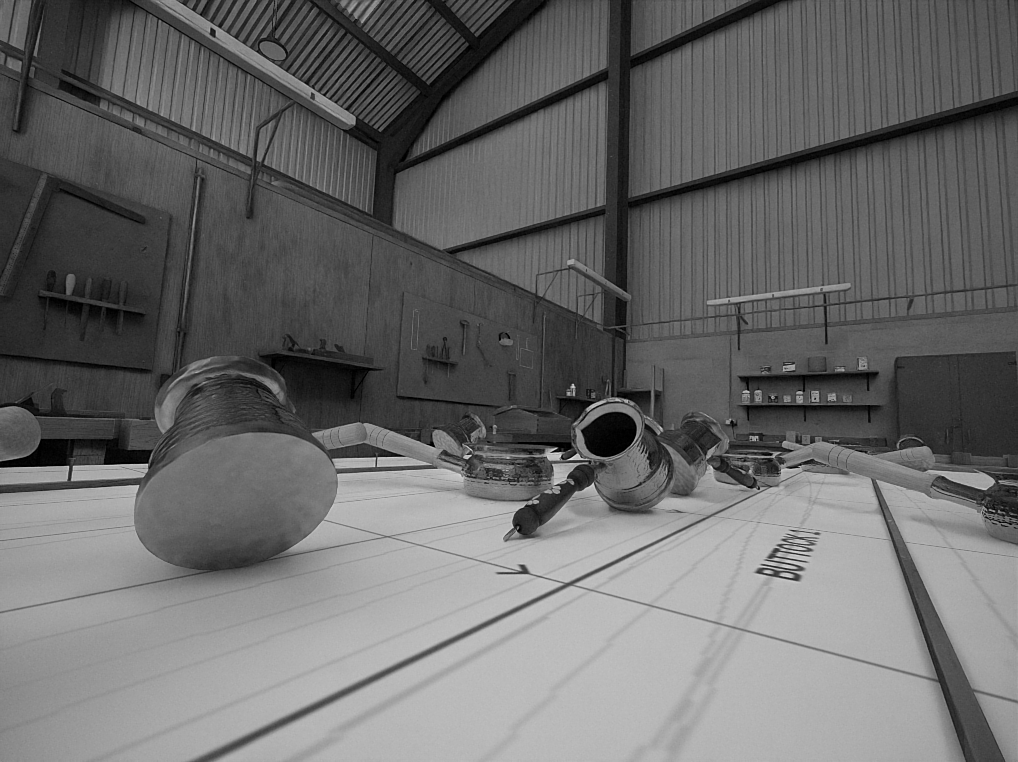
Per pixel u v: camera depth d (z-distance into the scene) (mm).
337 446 616
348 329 3447
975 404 4703
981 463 2879
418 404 3976
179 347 2566
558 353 5869
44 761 108
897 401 5194
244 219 2879
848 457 584
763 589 255
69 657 155
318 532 344
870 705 146
